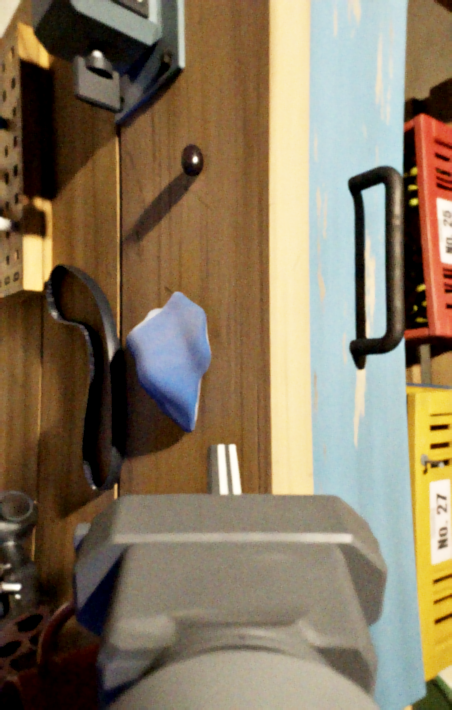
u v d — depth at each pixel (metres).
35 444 0.648
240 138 0.348
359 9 0.403
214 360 0.363
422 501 0.598
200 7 0.389
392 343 0.355
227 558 0.191
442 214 0.752
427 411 0.606
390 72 0.424
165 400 0.371
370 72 0.409
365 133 0.403
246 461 0.332
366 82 0.406
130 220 0.470
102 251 0.516
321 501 0.216
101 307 0.491
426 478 0.603
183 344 0.364
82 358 0.547
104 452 0.496
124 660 0.163
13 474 0.709
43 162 0.626
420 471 0.597
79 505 0.536
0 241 0.692
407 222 0.809
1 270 0.674
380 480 0.394
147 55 0.440
